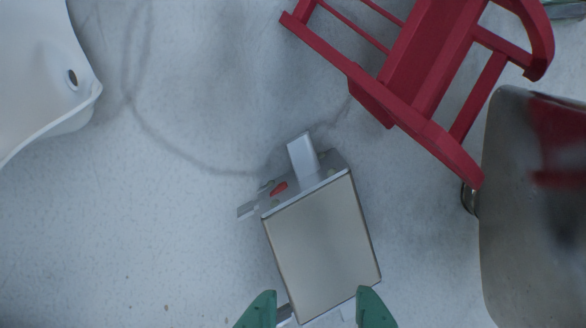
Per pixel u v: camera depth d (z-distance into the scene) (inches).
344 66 6.58
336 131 8.22
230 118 7.93
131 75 7.57
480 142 8.62
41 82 6.81
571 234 5.66
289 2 7.64
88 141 7.71
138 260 8.26
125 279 8.31
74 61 7.05
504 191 7.19
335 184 7.17
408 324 9.28
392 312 9.17
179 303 8.54
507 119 7.14
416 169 8.57
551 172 6.04
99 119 7.65
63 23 7.06
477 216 8.39
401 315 9.21
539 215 6.30
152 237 8.21
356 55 7.97
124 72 7.54
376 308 5.66
